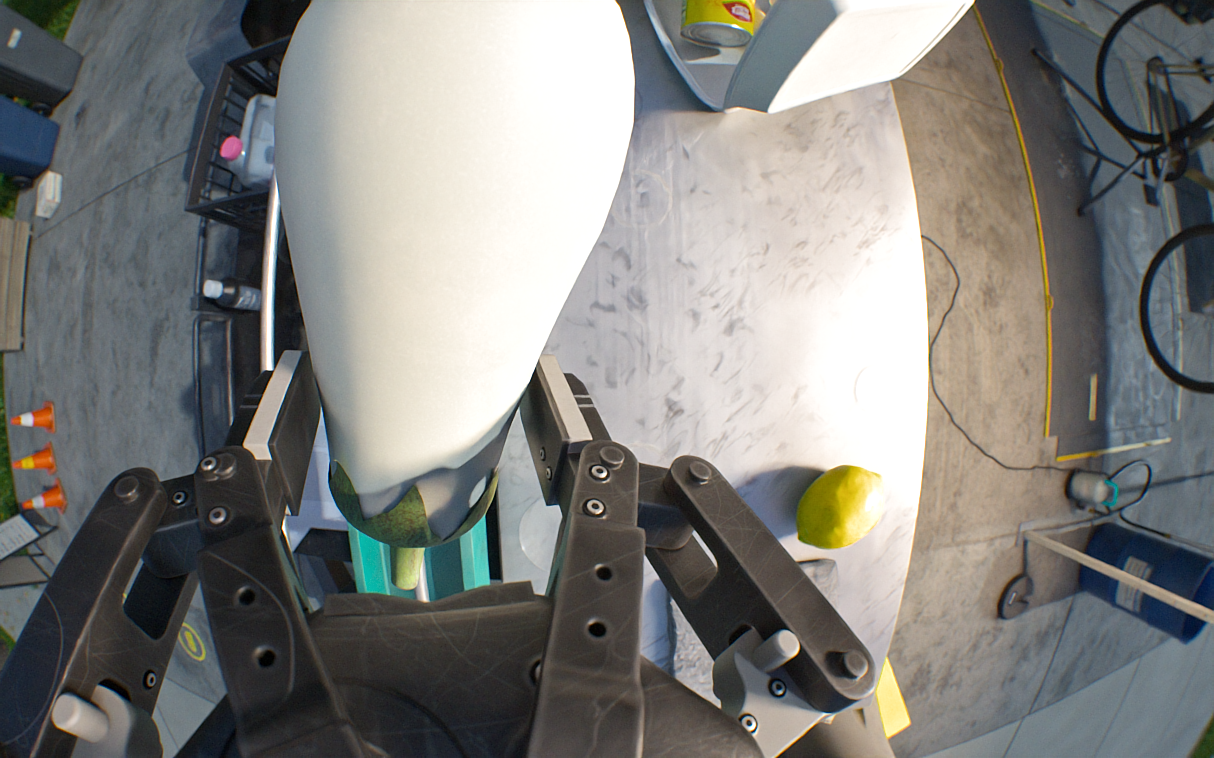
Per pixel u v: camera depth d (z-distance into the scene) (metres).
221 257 1.449
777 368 0.403
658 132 0.402
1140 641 1.047
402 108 0.051
